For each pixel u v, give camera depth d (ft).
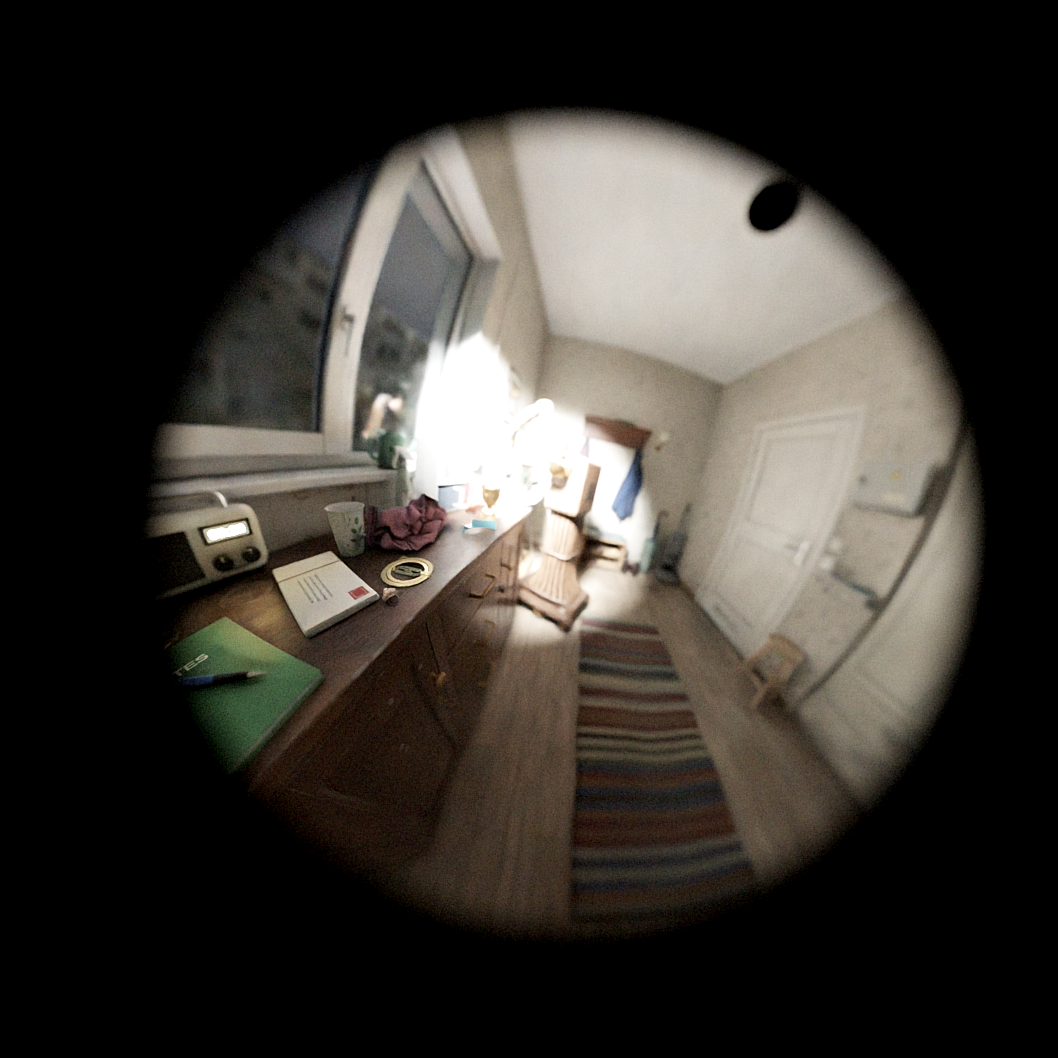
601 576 7.233
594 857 0.783
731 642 4.311
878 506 1.421
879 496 1.406
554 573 4.392
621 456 7.365
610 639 4.225
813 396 2.605
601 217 1.692
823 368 2.220
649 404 6.652
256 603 0.400
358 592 0.711
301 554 0.792
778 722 2.042
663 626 4.922
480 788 1.287
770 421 3.984
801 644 2.451
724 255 1.722
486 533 1.951
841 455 2.152
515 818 1.075
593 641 4.081
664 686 3.065
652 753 1.891
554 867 0.696
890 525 1.318
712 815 1.026
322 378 0.929
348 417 1.309
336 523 0.856
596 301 4.033
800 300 1.735
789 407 3.311
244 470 0.573
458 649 1.404
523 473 5.429
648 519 8.085
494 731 1.986
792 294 1.728
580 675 3.180
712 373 5.757
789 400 3.281
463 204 0.973
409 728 0.726
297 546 0.835
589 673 3.245
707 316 3.381
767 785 1.174
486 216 1.178
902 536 1.137
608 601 5.757
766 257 1.386
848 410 1.880
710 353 4.756
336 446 1.243
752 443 4.690
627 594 6.314
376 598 0.756
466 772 1.408
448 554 1.385
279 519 0.741
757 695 2.453
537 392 6.738
